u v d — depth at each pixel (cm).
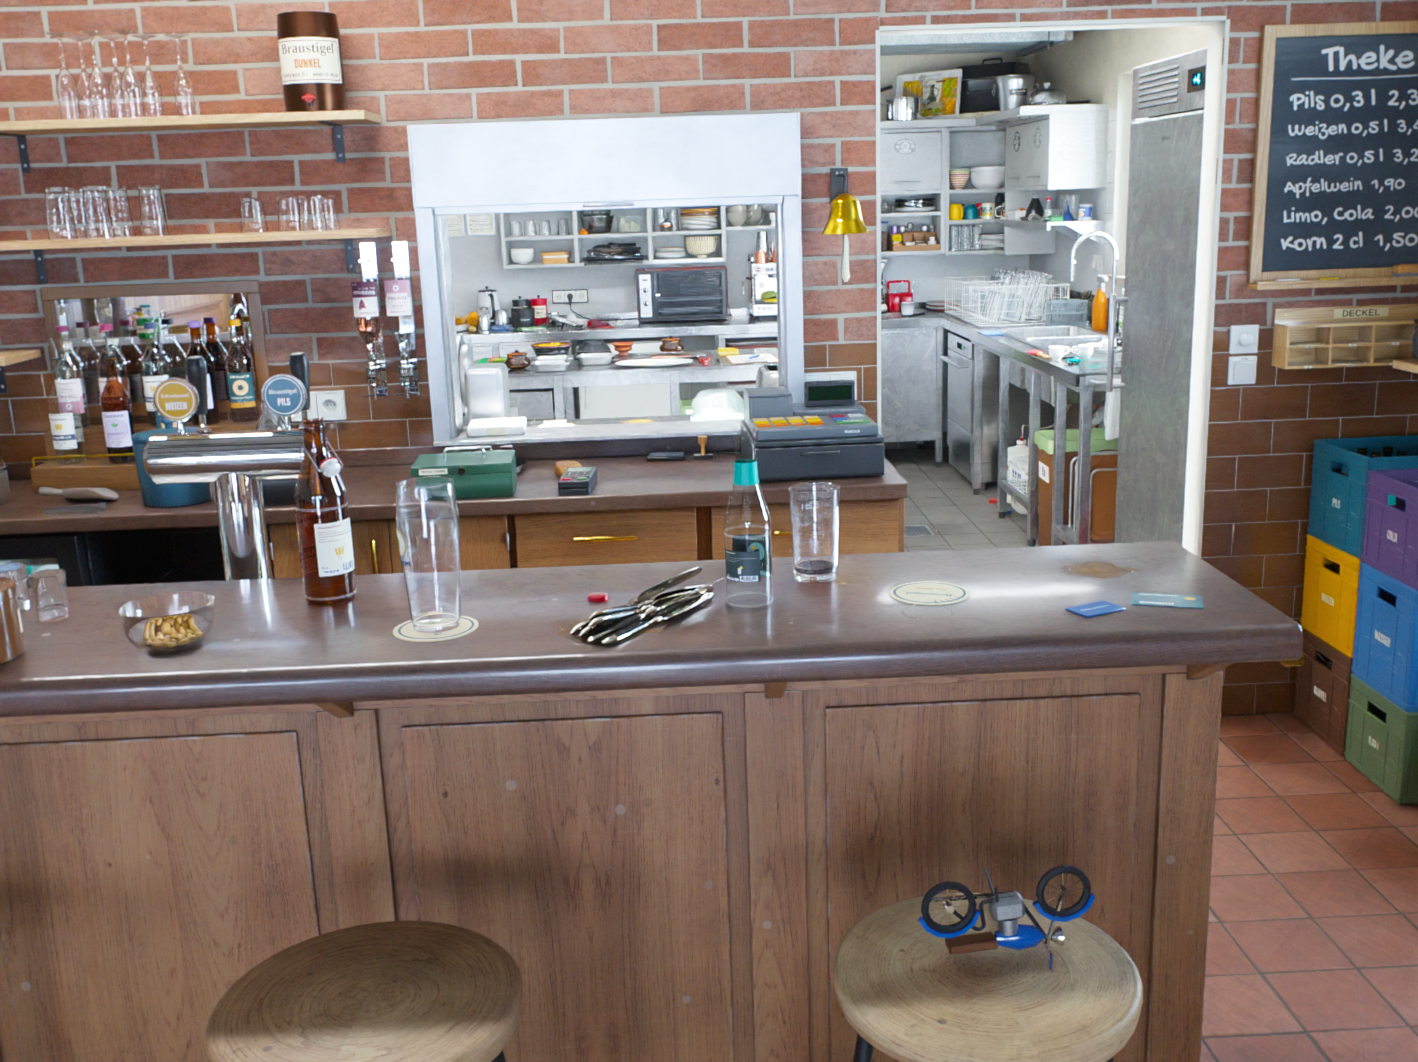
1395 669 354.0
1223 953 290.9
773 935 191.6
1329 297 390.8
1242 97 376.6
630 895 189.9
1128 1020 139.4
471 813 186.1
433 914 189.5
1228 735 405.3
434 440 384.2
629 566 196.7
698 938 191.9
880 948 153.8
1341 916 304.2
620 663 158.3
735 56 368.8
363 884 187.3
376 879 187.2
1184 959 194.9
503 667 157.9
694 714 184.1
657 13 365.6
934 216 834.1
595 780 185.6
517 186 367.4
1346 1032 262.5
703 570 193.3
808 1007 194.5
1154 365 444.1
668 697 184.0
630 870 189.0
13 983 189.5
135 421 385.9
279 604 183.6
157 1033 192.2
